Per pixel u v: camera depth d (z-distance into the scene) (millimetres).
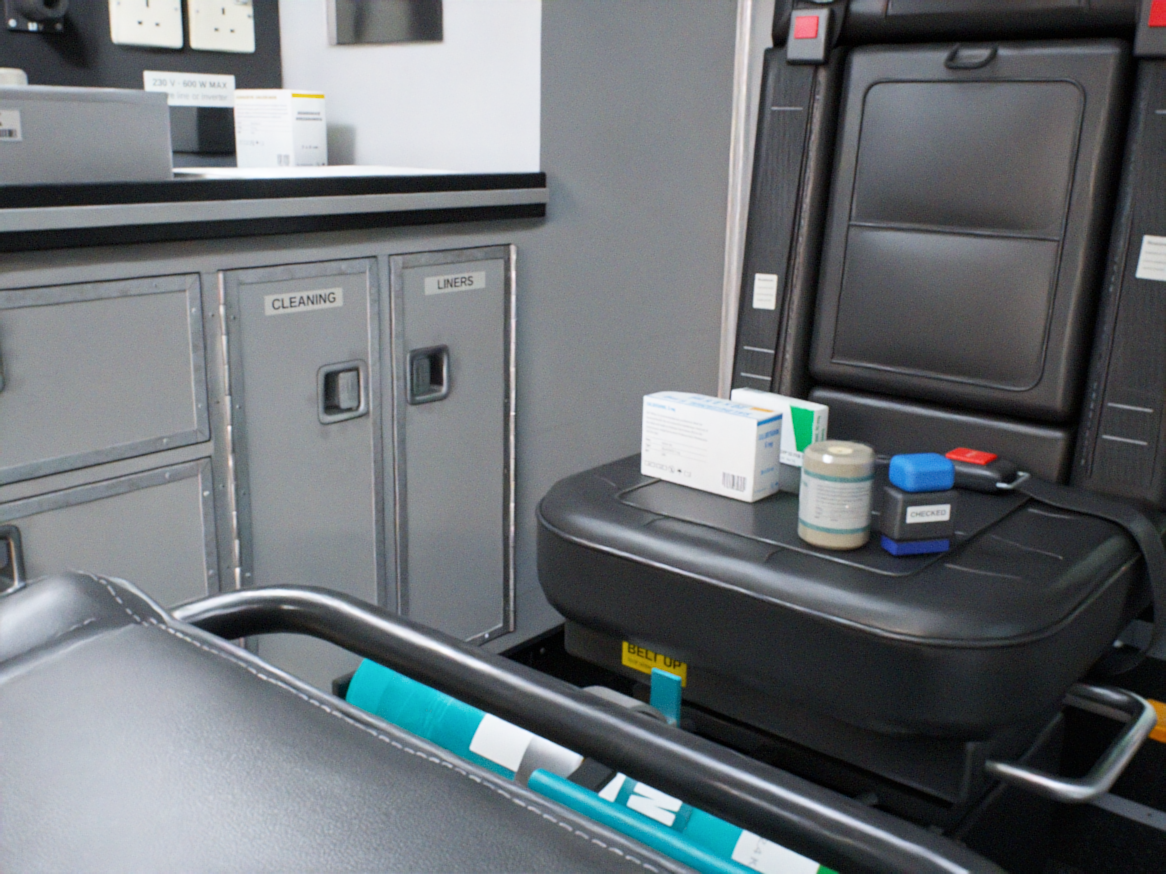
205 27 1396
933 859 420
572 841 382
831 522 901
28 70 1255
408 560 1206
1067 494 1048
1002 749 915
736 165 1544
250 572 1051
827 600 850
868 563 886
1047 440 1121
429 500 1214
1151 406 1041
